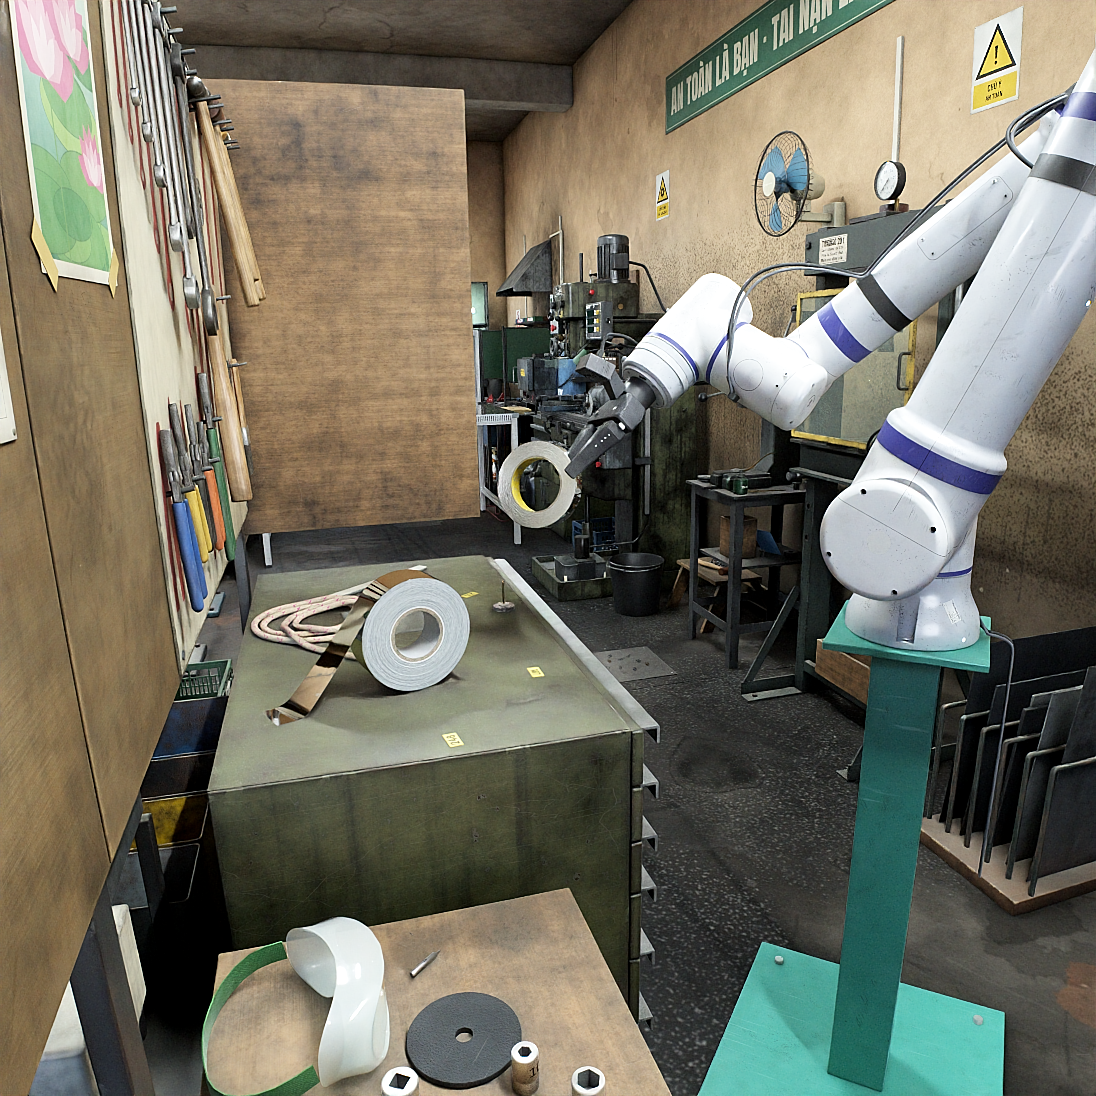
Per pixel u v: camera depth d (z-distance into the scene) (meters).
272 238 1.480
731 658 3.370
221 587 4.706
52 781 0.409
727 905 1.941
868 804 1.297
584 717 0.958
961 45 2.529
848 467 2.700
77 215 0.537
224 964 0.770
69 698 0.449
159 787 1.387
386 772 0.851
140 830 0.937
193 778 1.400
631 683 3.258
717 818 2.309
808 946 1.793
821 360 1.171
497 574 1.570
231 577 4.913
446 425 1.652
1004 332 0.888
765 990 1.655
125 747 0.555
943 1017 1.561
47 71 0.482
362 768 0.848
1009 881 1.921
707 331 1.117
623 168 5.370
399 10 5.016
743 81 3.817
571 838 0.935
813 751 2.675
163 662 0.706
